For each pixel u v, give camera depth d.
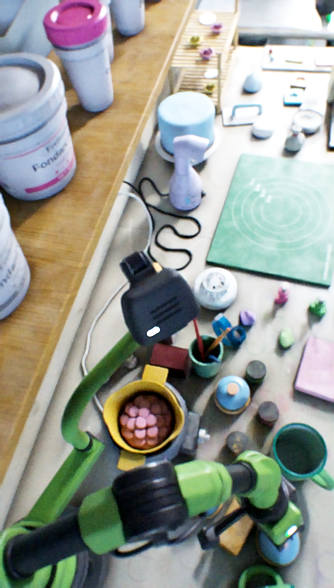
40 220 0.497
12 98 0.424
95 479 0.790
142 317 0.454
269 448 0.784
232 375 0.866
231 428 0.811
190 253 1.032
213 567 0.696
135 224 1.108
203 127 1.085
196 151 0.955
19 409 0.378
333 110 1.228
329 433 0.786
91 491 0.780
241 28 1.481
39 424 0.846
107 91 0.575
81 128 0.580
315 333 0.893
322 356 0.846
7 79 0.444
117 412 0.784
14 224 0.499
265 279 0.976
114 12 0.666
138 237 1.084
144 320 0.456
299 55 1.388
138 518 0.371
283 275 0.965
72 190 0.518
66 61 0.527
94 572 0.672
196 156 0.963
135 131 0.563
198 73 1.374
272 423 0.791
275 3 1.539
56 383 0.895
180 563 0.704
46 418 0.862
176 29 0.690
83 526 0.400
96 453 0.676
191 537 0.723
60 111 0.446
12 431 0.369
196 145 0.951
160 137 1.210
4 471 0.364
